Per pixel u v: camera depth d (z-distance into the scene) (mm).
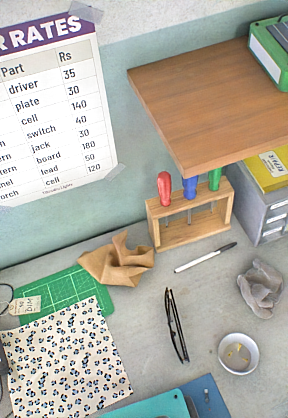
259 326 780
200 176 909
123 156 775
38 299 838
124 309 819
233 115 556
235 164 829
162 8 579
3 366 741
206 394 710
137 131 740
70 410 718
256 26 606
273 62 571
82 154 734
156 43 618
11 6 507
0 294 858
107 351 772
